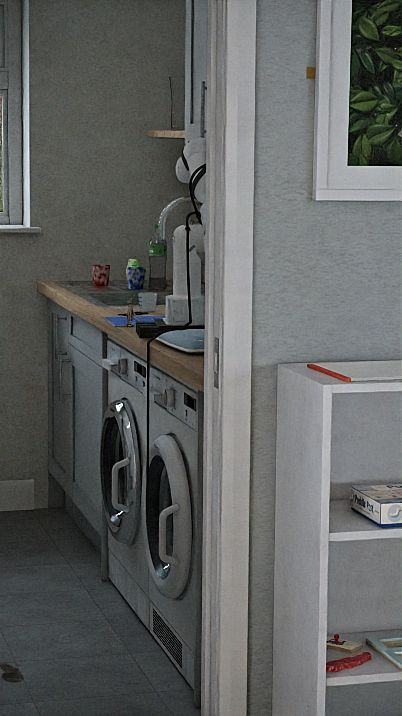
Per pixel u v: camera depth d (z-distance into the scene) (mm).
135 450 4818
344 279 3500
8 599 5157
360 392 3505
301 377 3310
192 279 4610
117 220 6326
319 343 3505
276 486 3497
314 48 3411
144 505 4602
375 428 3526
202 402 4085
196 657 4176
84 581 5372
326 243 3478
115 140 6281
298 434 3339
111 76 6242
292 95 3413
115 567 5248
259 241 3438
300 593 3355
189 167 4467
